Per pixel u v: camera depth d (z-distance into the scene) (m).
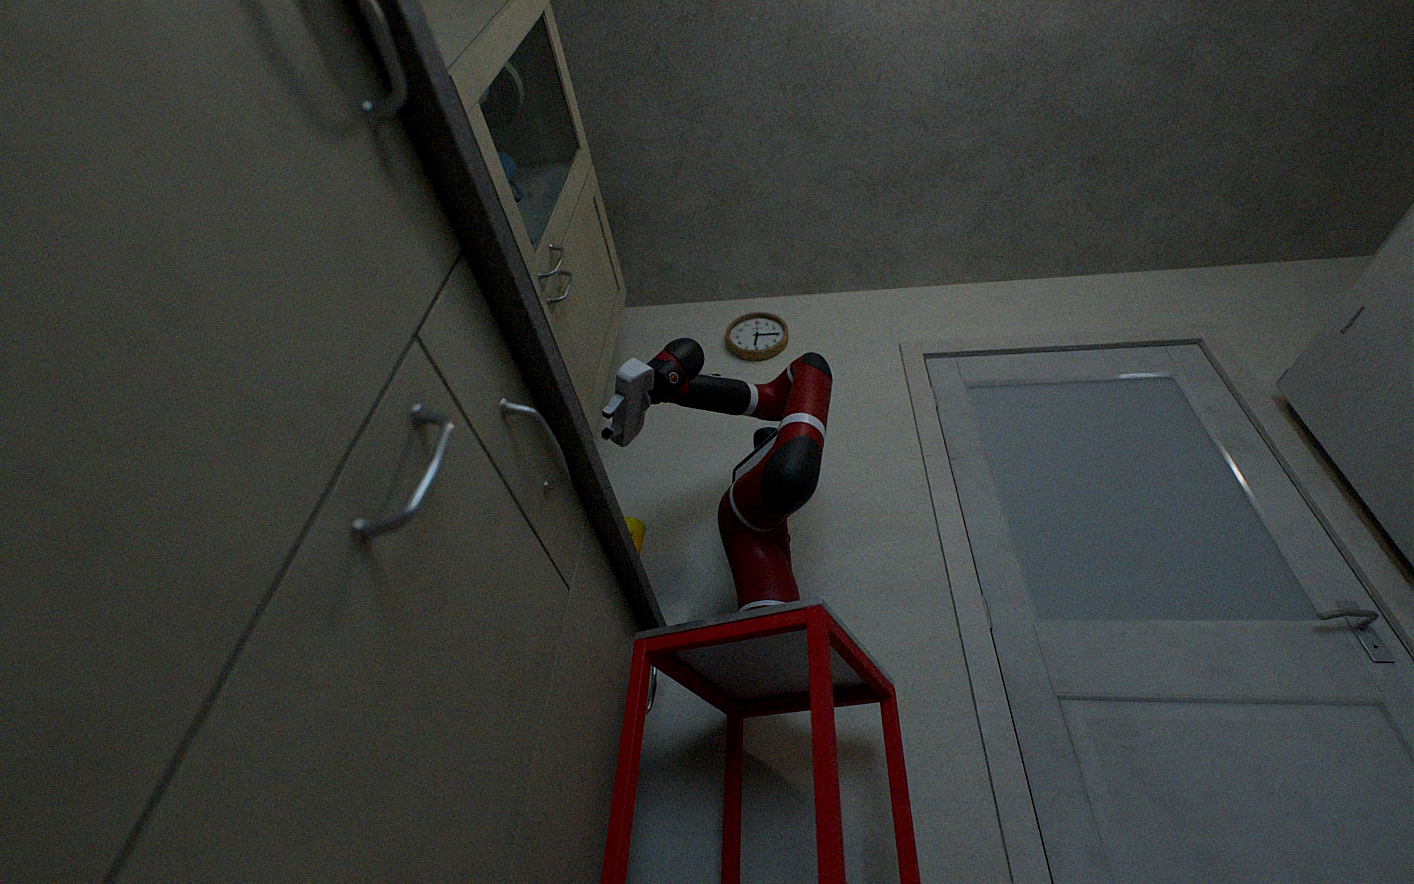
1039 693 1.468
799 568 1.760
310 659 0.442
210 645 0.368
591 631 1.047
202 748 0.360
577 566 0.991
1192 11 1.761
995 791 1.337
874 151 2.111
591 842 1.011
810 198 2.251
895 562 1.733
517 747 0.760
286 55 0.440
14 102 0.282
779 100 2.008
